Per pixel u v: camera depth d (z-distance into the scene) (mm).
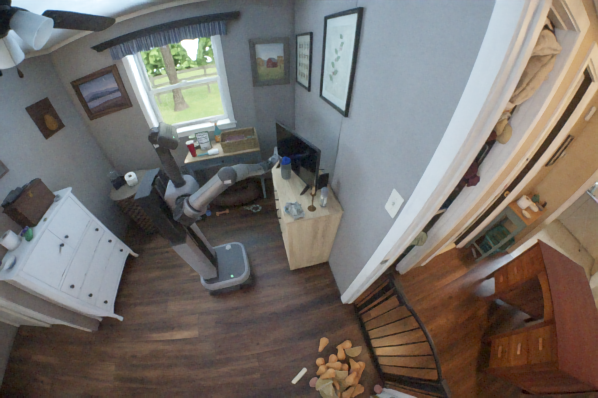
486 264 1658
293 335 1321
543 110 429
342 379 1014
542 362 505
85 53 931
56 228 818
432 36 342
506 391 770
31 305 613
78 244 997
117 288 1315
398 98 544
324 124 1252
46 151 907
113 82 1219
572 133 716
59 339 952
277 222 2128
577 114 538
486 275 1565
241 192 2252
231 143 1750
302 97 1626
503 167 672
